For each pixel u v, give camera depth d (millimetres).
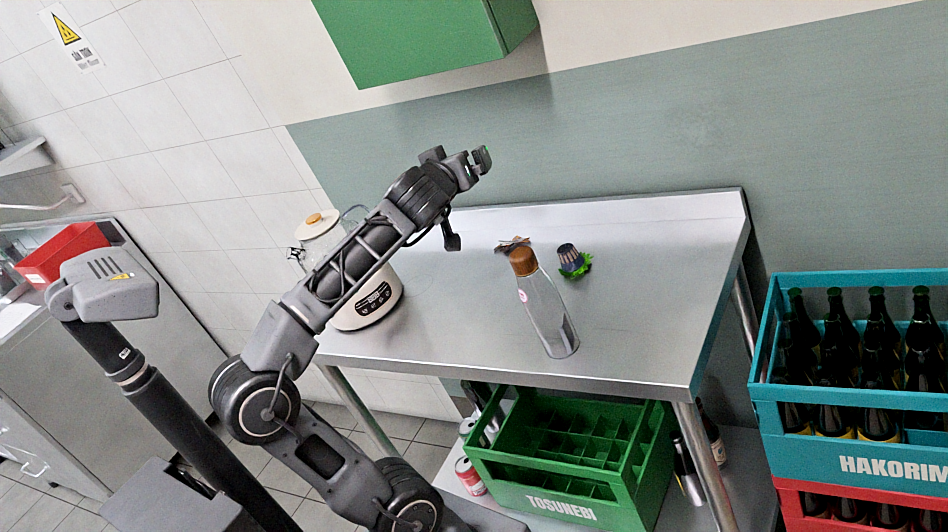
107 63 1999
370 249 925
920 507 1165
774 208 1333
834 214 1285
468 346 1359
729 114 1250
